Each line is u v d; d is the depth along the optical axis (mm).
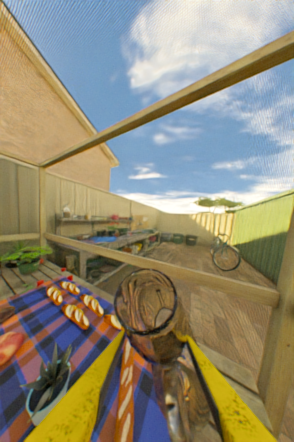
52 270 849
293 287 287
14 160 935
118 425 217
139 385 280
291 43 273
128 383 271
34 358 323
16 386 270
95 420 59
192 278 431
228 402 60
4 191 976
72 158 856
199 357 89
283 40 278
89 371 75
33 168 1116
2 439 206
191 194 441
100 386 67
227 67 335
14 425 220
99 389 65
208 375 74
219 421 56
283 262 317
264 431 50
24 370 298
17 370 297
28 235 1050
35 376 288
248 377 304
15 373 291
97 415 60
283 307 300
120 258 616
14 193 955
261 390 341
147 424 228
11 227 1032
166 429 223
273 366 312
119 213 2508
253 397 270
